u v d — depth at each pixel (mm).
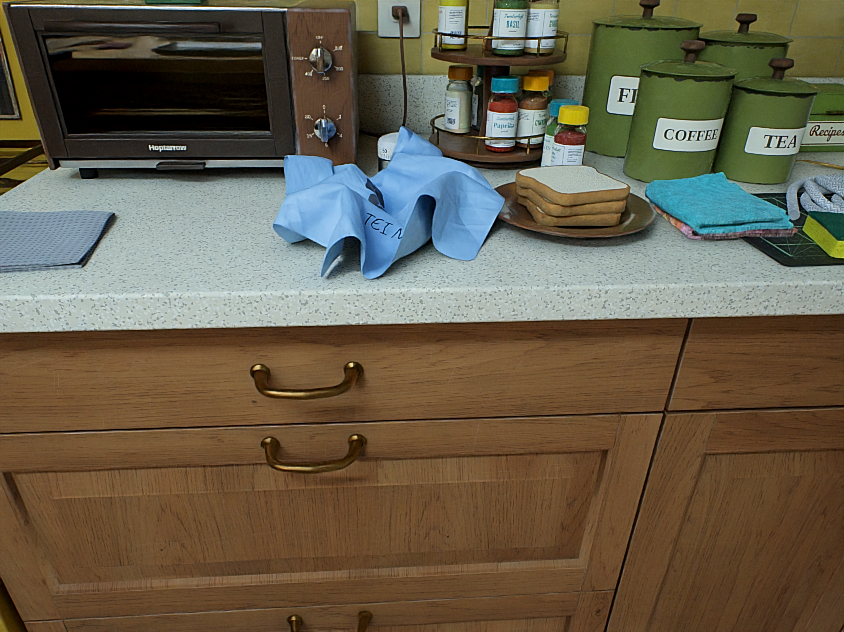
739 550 816
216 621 812
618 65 904
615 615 867
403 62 949
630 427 691
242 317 549
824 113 980
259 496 706
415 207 557
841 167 919
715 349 645
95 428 639
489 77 889
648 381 660
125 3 731
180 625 810
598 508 756
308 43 729
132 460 664
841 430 717
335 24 721
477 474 716
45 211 709
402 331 606
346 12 715
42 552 732
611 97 928
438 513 740
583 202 643
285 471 630
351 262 596
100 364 601
